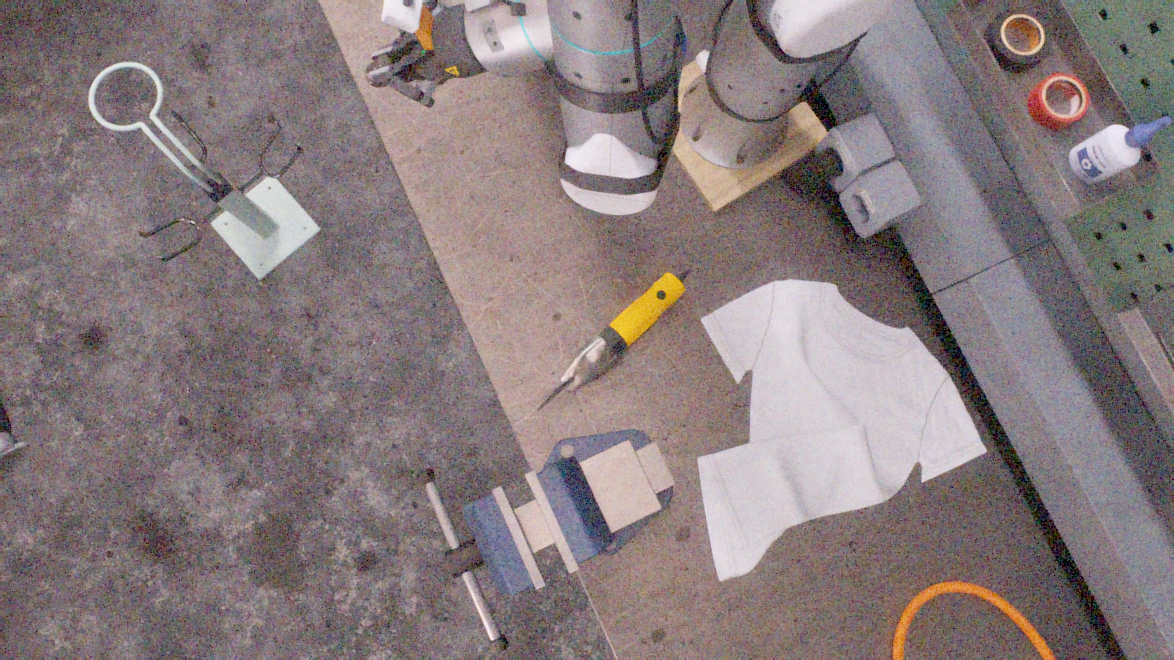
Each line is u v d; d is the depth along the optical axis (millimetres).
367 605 1909
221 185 1747
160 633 1884
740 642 1061
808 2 752
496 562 929
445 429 1982
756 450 1090
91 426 1957
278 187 2064
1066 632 1076
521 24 783
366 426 1978
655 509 978
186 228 2044
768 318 1131
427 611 1912
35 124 2076
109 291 2012
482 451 1976
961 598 1079
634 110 684
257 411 1977
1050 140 796
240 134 2089
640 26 605
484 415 1991
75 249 2026
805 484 1087
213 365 1990
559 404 1104
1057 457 951
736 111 1018
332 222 2059
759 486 1088
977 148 993
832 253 1152
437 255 1133
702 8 1208
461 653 1898
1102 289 904
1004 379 986
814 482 1086
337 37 1181
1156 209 788
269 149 2085
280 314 2016
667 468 1006
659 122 734
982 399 1124
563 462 959
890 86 1002
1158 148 756
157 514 1928
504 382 1107
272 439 1966
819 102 1189
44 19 2124
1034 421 964
